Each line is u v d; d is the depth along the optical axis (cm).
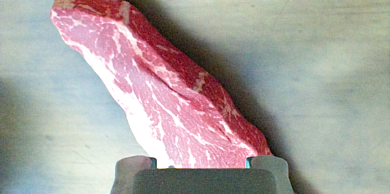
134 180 19.8
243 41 28.4
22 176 37.8
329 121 30.2
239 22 27.8
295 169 32.6
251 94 30.2
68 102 33.1
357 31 26.8
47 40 30.8
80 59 31.1
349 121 29.9
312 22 27.0
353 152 31.1
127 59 29.0
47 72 32.1
